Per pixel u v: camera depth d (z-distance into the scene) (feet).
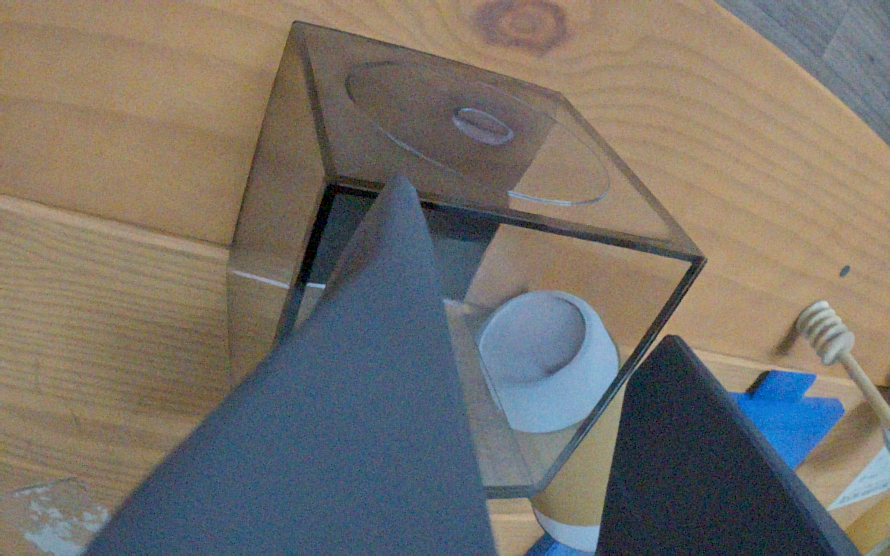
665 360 0.348
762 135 0.704
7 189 0.498
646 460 0.327
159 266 0.602
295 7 0.489
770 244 0.827
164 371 0.684
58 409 0.674
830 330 0.903
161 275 0.609
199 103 0.516
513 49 0.564
